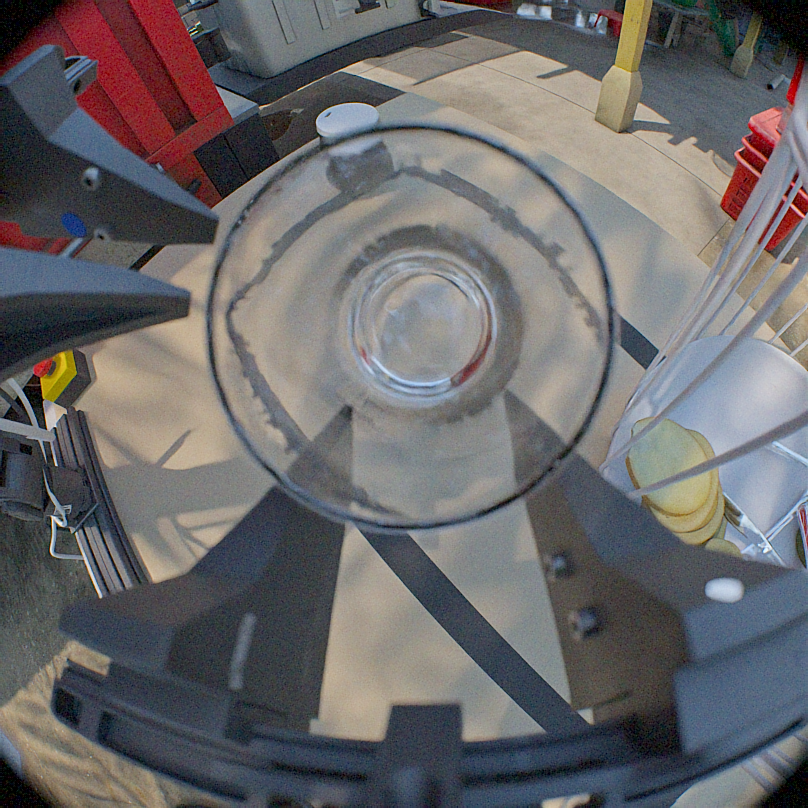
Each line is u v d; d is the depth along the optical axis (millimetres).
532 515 90
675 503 238
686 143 1428
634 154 1413
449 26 767
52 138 52
